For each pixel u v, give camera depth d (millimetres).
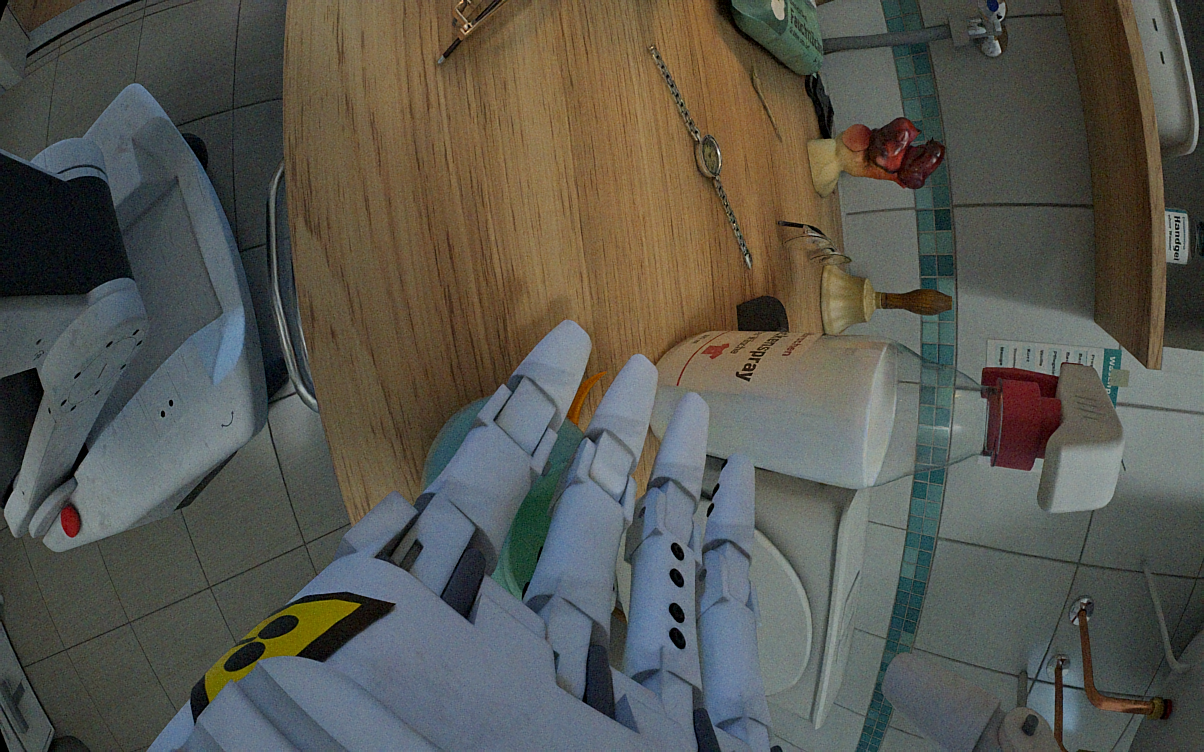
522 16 163
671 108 241
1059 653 295
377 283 134
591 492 74
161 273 342
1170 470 159
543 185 181
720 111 280
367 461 134
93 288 141
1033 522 343
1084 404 88
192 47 429
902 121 327
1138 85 85
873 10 375
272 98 617
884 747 565
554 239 188
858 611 591
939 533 464
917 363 460
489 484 57
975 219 358
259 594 654
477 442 62
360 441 132
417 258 144
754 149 316
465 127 152
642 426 97
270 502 692
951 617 453
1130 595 201
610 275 213
